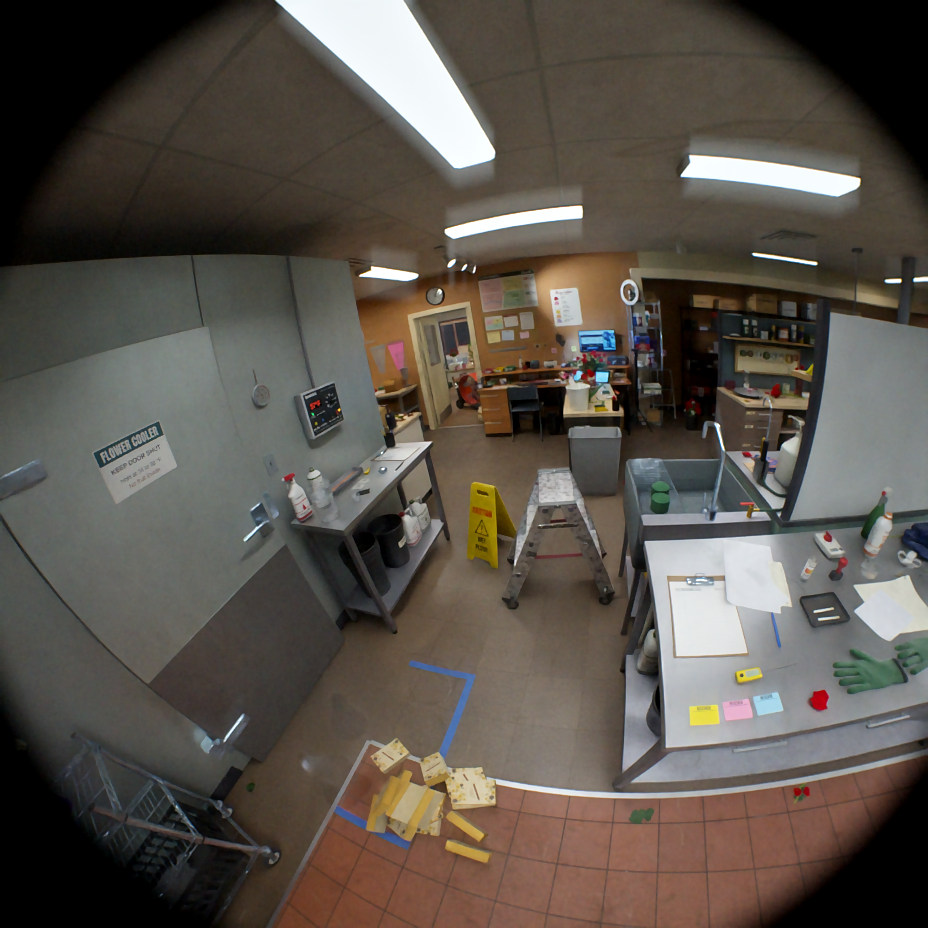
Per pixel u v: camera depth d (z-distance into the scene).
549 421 4.554
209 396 1.035
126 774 0.415
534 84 0.580
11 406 0.286
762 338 2.258
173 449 0.880
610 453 2.757
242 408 1.302
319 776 0.967
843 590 0.535
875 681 0.282
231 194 0.808
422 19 0.291
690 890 0.355
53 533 0.409
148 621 0.690
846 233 1.150
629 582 1.740
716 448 2.957
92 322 0.520
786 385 2.308
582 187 1.550
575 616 1.805
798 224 1.346
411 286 4.684
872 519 0.604
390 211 1.670
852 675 0.332
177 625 0.808
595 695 1.289
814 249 1.764
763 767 0.558
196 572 0.948
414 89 0.525
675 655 0.622
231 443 1.168
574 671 1.454
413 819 0.695
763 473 1.131
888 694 0.246
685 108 0.581
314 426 1.735
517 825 0.758
